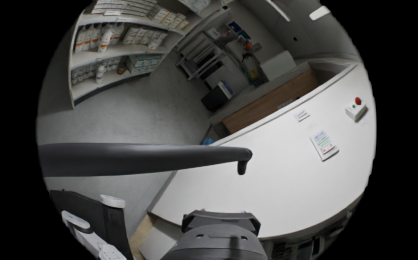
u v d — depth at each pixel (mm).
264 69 1384
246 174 451
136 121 962
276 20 1024
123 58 802
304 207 154
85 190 325
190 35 1905
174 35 931
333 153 171
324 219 68
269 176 353
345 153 123
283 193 251
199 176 690
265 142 535
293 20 625
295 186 235
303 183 218
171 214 486
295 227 124
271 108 1465
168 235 450
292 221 148
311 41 648
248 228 83
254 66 2399
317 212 105
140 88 1136
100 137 611
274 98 1377
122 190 590
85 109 529
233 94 2430
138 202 638
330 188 118
